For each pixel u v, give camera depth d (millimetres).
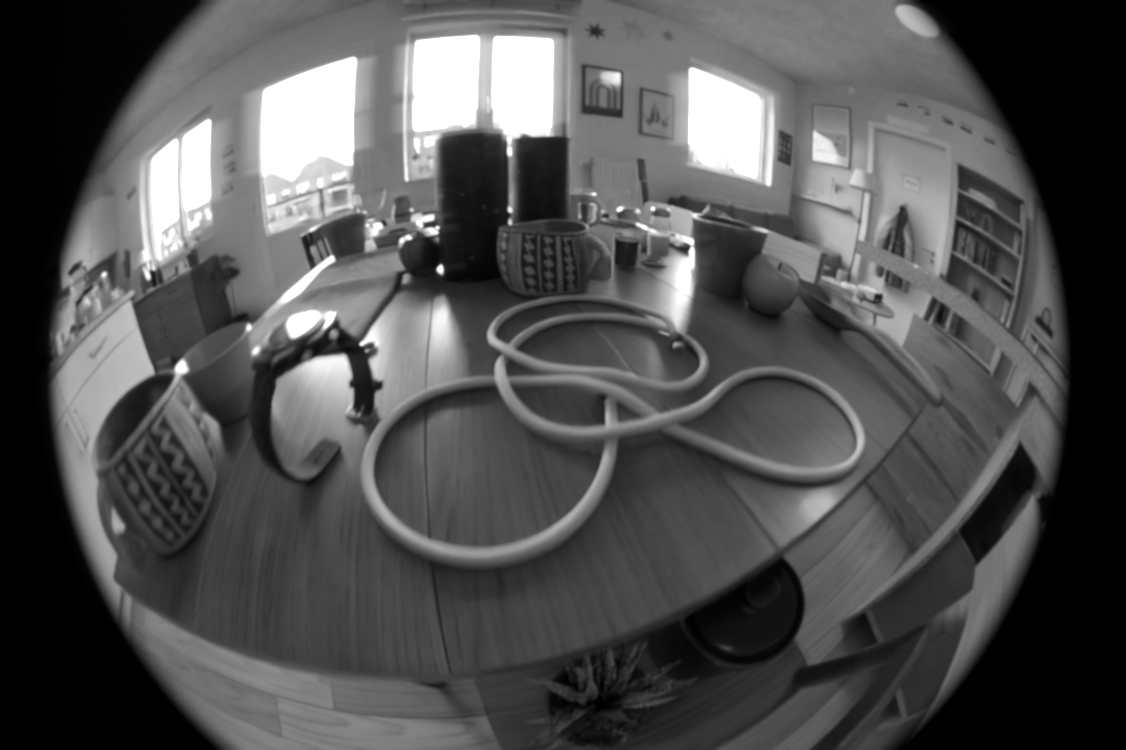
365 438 181
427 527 135
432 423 197
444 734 361
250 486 132
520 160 451
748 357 270
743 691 205
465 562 117
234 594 73
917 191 1344
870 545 669
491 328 289
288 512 126
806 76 1807
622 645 290
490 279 429
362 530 128
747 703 188
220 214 1410
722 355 272
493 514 145
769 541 123
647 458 176
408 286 422
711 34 1713
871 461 153
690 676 210
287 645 66
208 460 111
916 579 295
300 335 125
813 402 213
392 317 334
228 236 1539
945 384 549
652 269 491
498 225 403
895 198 1638
